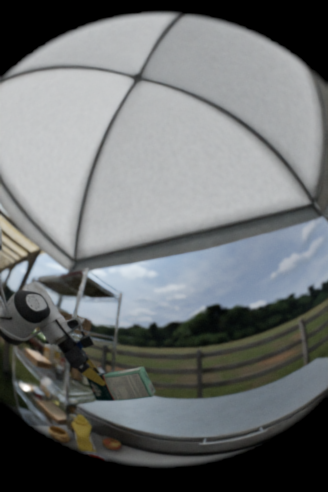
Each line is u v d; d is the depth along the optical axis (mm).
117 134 1028
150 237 1364
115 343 722
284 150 757
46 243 1287
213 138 908
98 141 1056
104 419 152
